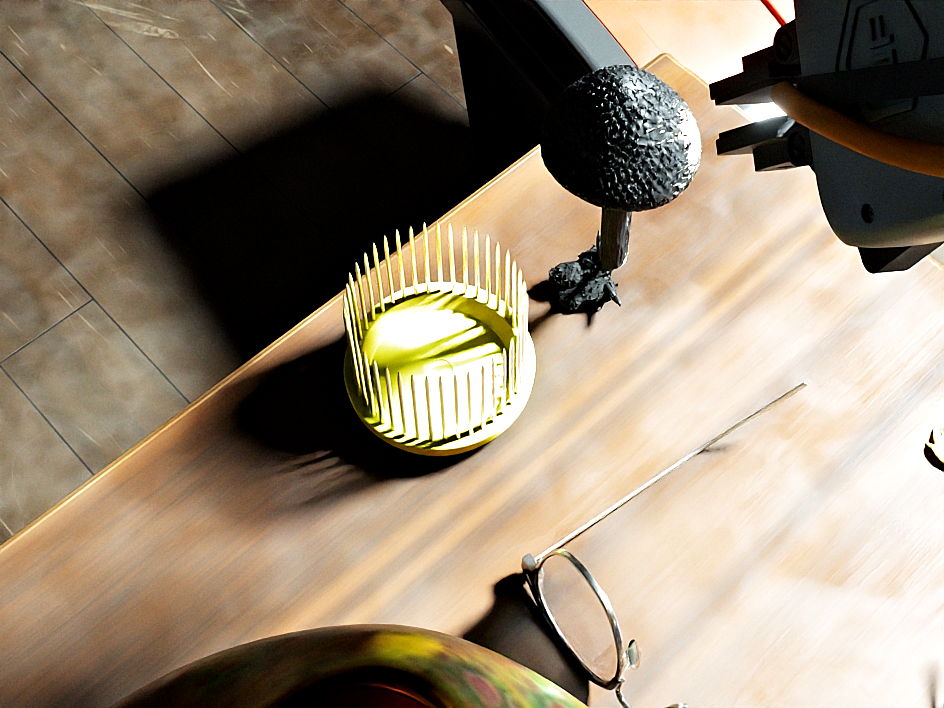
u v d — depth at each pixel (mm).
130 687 612
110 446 1684
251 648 527
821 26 467
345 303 650
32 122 1936
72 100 1958
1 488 1651
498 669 510
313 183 1897
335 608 634
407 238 1855
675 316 720
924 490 673
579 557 650
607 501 665
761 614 639
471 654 508
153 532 650
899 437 688
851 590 646
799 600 643
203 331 1771
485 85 1577
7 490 1650
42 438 1687
